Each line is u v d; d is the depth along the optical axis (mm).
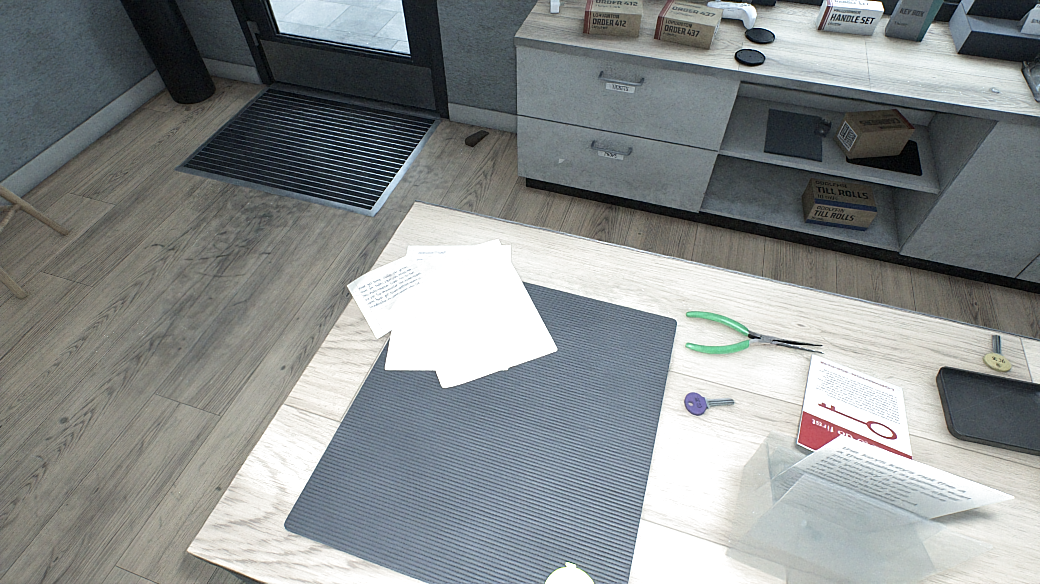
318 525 567
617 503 578
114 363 1782
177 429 1638
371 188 2291
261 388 1720
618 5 1735
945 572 538
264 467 610
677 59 1665
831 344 702
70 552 1428
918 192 1886
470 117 2539
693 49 1701
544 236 826
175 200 2265
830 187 1988
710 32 1661
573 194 2246
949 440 621
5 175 2221
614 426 632
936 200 1753
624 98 1814
